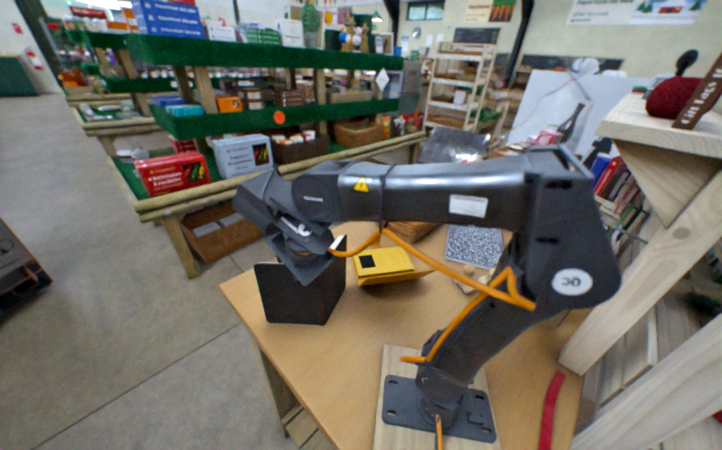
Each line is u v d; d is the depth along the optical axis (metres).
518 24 6.499
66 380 1.247
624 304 0.431
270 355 0.522
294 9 2.035
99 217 2.372
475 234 0.920
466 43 4.005
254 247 2.164
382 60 2.561
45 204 2.490
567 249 0.195
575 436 0.500
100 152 3.674
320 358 0.523
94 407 1.165
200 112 1.653
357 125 2.828
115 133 2.771
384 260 0.767
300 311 0.561
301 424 1.000
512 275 0.226
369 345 0.553
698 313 0.696
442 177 0.226
